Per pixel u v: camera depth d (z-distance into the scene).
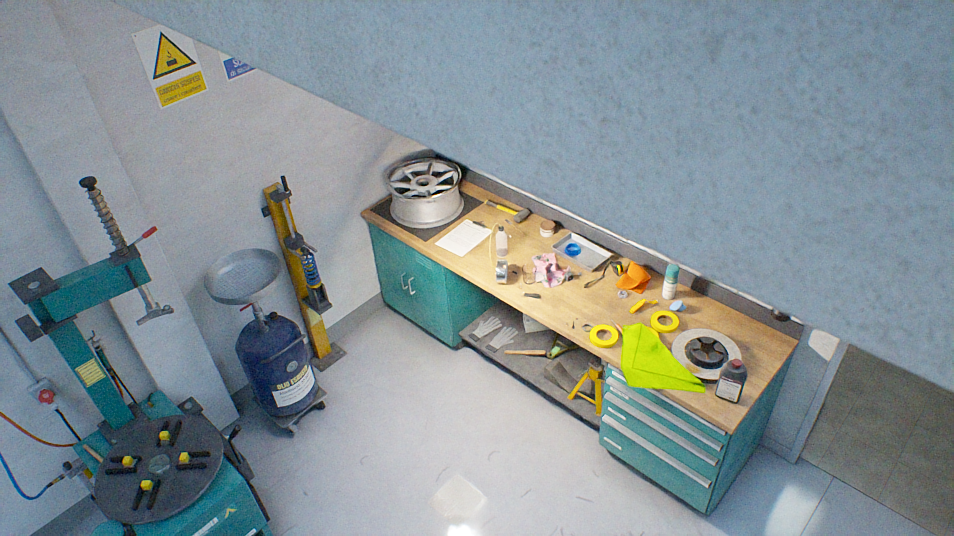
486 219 4.161
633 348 3.291
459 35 0.625
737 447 3.235
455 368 4.428
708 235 0.547
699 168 0.519
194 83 3.139
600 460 3.856
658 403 3.257
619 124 0.550
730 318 3.432
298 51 0.836
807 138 0.448
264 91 3.439
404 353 4.547
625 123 0.546
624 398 3.428
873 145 0.420
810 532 3.475
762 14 0.426
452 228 4.106
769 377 3.132
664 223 0.572
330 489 3.784
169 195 3.283
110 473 3.098
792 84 0.436
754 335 3.336
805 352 3.337
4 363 3.014
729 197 0.514
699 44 0.466
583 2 0.513
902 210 0.429
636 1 0.482
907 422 3.956
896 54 0.385
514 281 3.715
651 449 3.446
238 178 3.538
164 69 3.007
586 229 3.932
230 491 3.112
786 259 0.507
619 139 0.559
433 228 4.107
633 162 0.561
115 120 2.942
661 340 3.337
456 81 0.661
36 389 3.137
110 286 2.920
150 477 3.086
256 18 0.865
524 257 3.868
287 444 4.026
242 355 3.727
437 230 4.090
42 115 2.663
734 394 2.989
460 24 0.617
